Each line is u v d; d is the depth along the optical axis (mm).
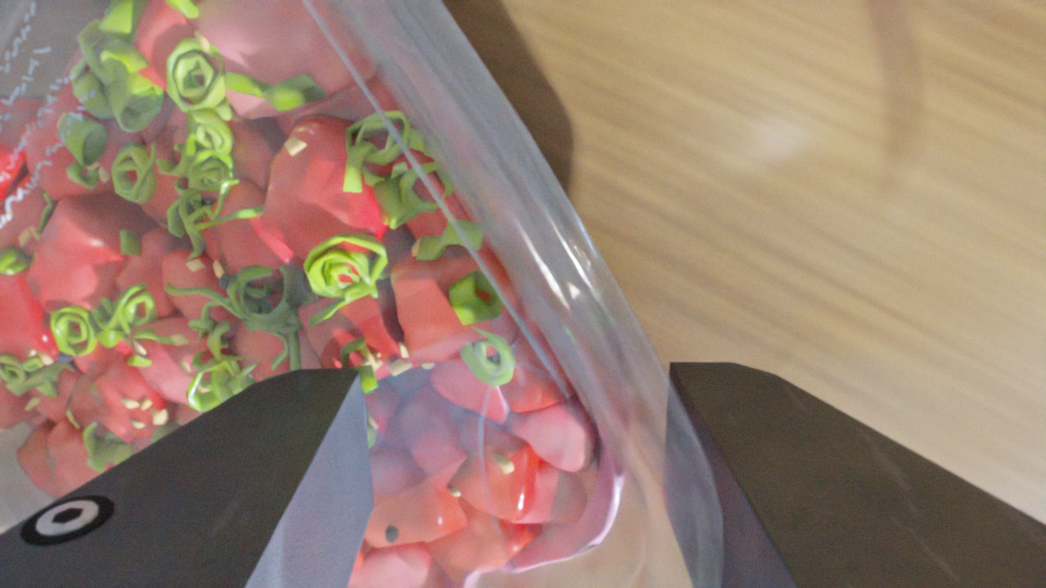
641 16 109
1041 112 93
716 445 82
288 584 70
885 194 104
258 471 77
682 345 123
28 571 61
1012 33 92
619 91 114
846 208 106
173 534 66
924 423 111
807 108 104
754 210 112
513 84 121
